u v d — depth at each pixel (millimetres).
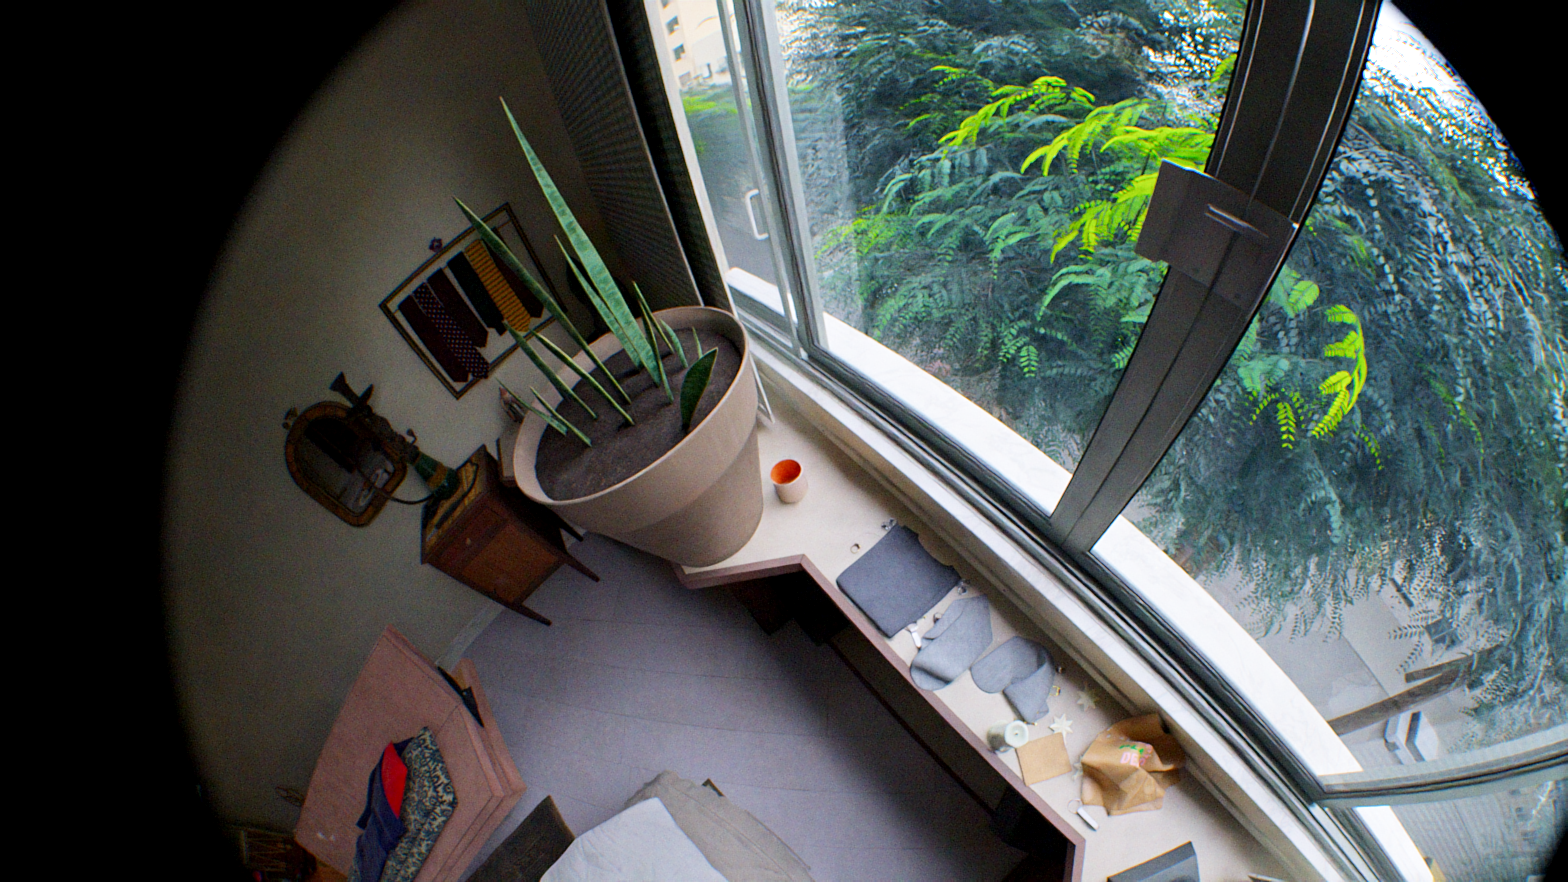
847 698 1492
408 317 659
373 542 914
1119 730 702
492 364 1037
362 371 610
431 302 702
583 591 1733
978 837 1230
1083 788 660
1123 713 727
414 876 639
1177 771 654
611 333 699
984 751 717
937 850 1216
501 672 1528
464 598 1462
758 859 1076
